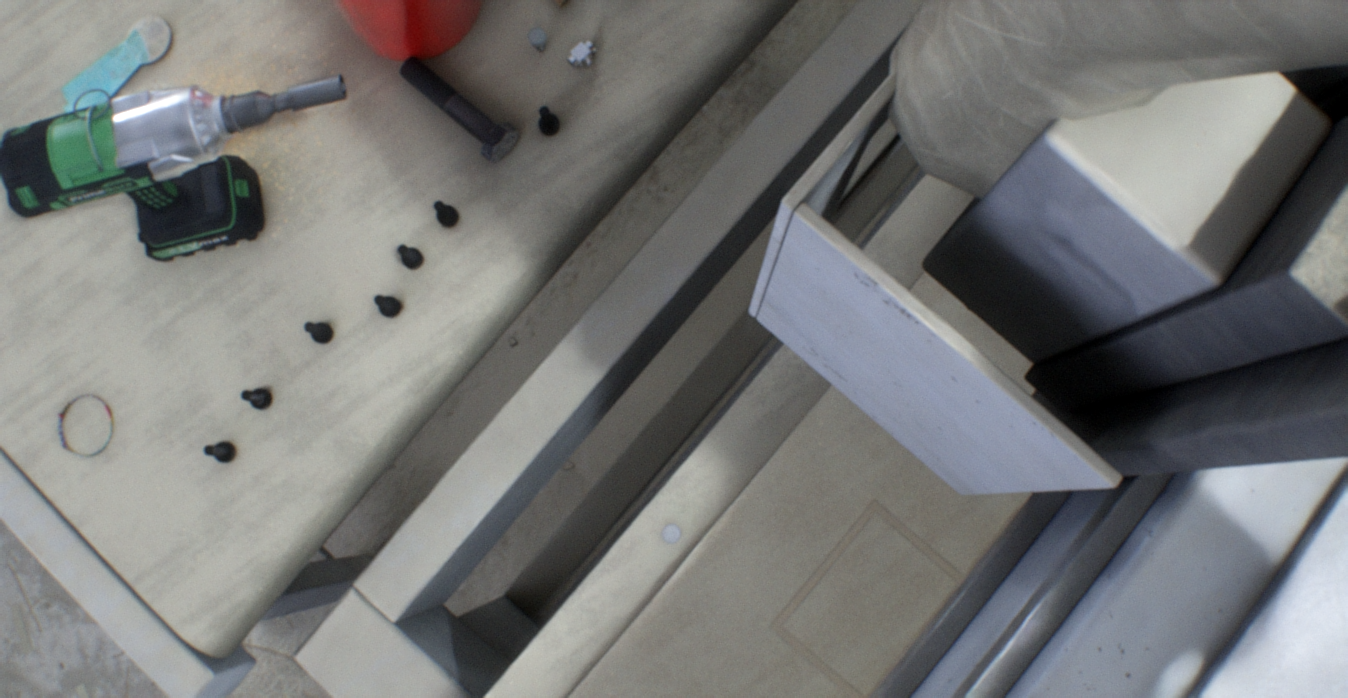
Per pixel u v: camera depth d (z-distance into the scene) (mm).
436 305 1076
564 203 1094
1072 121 463
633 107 1105
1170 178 460
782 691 1027
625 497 1744
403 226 1086
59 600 1908
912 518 1049
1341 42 279
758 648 1032
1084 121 463
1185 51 344
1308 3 268
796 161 1242
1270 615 566
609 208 1137
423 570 1138
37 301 1074
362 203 1089
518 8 1117
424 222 1087
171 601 1035
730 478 1071
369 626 1130
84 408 1060
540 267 1103
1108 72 403
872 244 1103
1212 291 468
